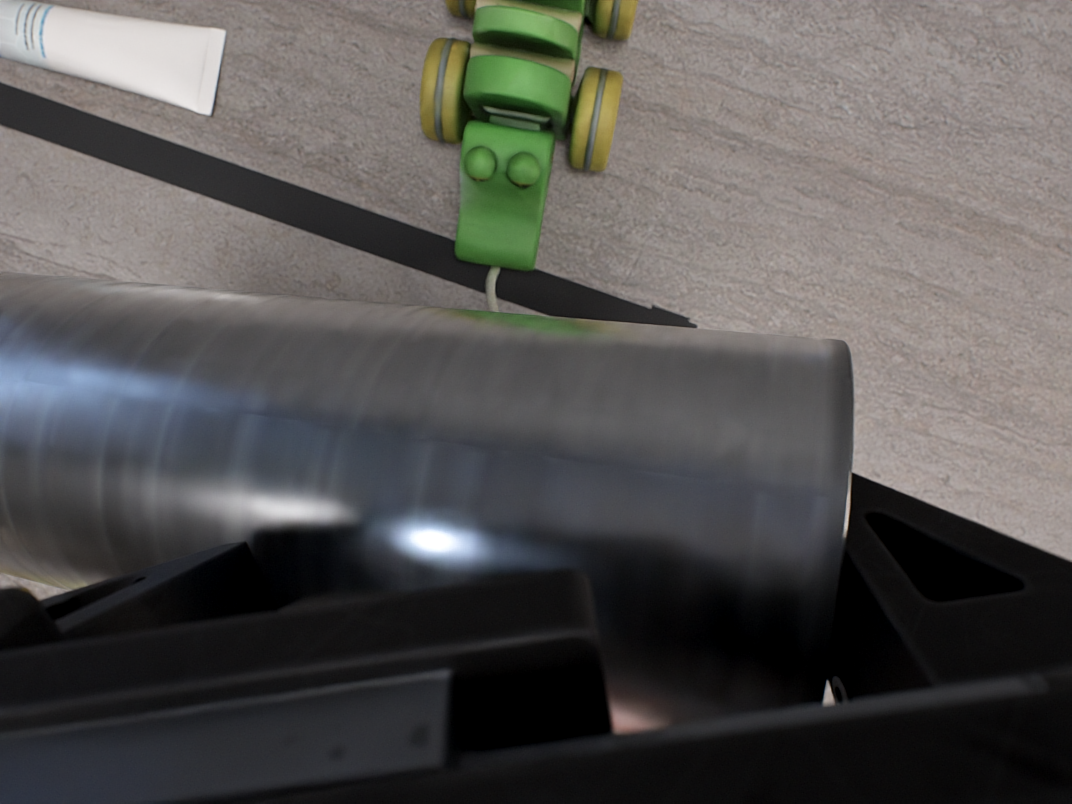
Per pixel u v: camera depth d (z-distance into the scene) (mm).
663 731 54
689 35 374
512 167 309
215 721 55
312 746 52
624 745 54
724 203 381
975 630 77
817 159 378
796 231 381
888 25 372
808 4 372
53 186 387
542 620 55
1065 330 382
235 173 385
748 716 54
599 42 375
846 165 378
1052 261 379
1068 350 383
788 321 385
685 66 375
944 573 92
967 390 386
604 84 331
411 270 387
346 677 55
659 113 378
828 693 400
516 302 387
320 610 60
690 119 378
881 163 377
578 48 353
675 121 378
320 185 384
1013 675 72
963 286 381
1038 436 387
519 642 54
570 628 54
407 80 379
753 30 373
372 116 381
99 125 384
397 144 382
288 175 384
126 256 389
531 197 330
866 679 91
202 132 383
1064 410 385
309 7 377
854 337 385
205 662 57
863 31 372
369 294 388
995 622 77
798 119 376
